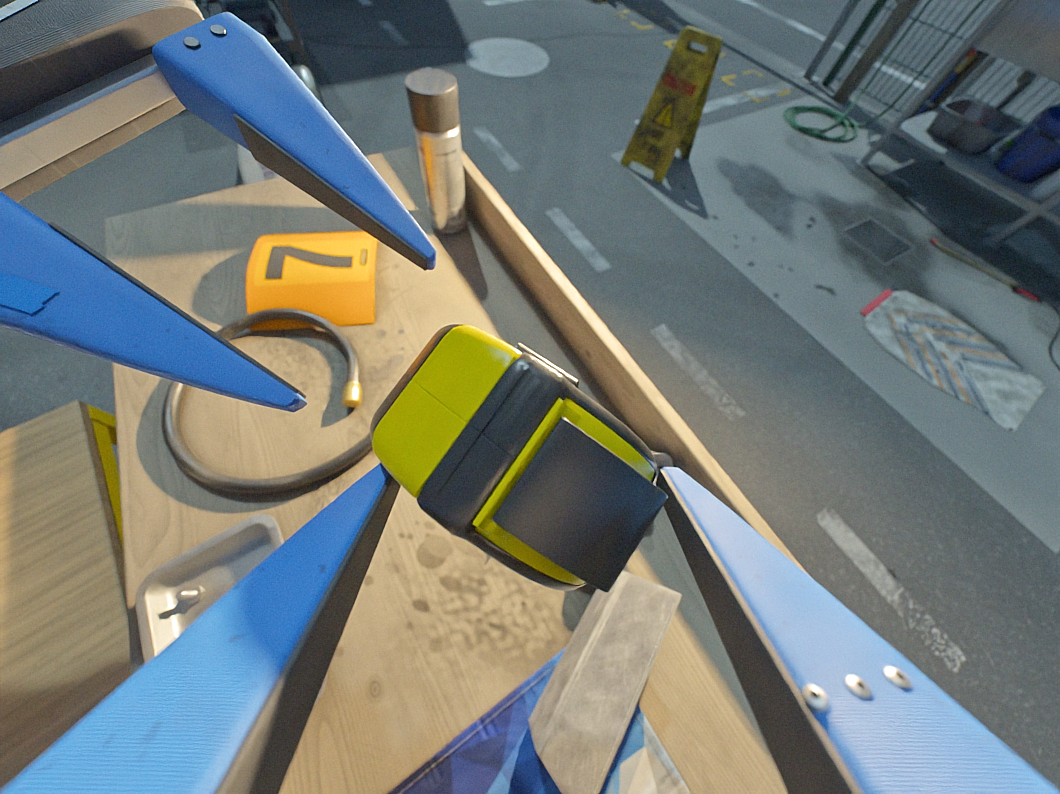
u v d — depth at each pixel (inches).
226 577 14.94
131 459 17.15
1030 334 67.84
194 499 16.46
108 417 22.83
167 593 14.40
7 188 4.22
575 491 2.83
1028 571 47.55
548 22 127.24
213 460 17.33
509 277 24.08
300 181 4.81
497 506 2.83
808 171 90.40
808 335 64.90
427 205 27.16
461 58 110.19
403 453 3.08
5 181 4.01
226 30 4.68
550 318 22.38
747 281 70.65
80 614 16.47
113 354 3.46
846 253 76.15
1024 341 66.91
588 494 2.85
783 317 66.65
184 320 3.71
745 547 2.88
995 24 69.63
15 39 3.77
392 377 20.01
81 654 15.80
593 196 80.96
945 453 55.06
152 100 4.68
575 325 19.92
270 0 72.99
